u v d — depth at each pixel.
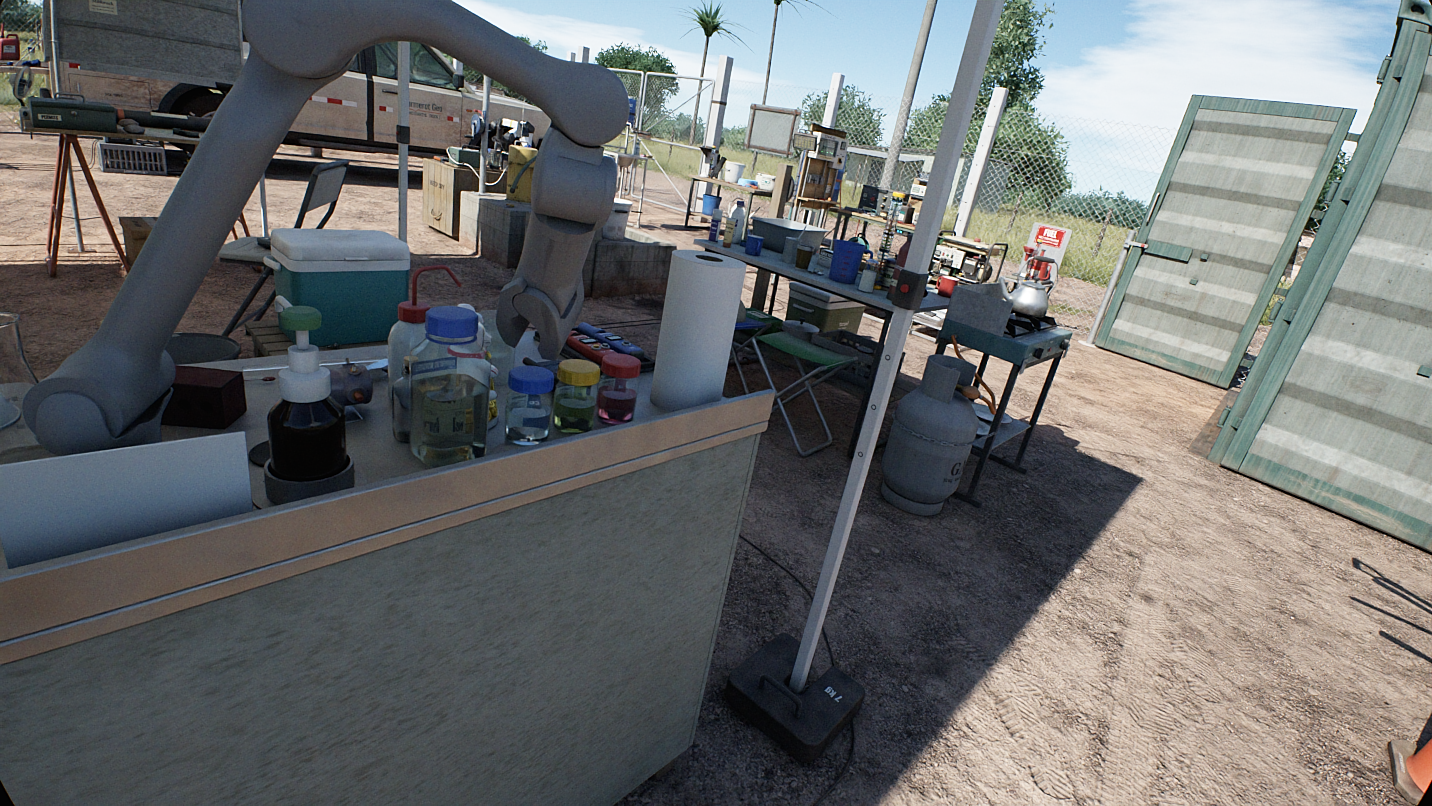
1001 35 41.215
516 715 0.836
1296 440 3.284
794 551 2.059
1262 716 1.713
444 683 0.724
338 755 0.655
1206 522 2.823
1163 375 5.495
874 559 2.096
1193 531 2.714
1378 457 3.057
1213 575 2.389
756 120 8.789
